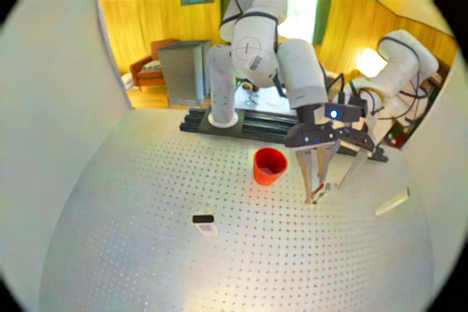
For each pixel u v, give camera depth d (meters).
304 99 0.213
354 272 0.261
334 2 1.249
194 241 0.371
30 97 0.194
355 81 0.294
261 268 0.321
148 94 2.372
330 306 0.209
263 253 0.348
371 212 0.383
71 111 0.400
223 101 0.534
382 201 0.402
